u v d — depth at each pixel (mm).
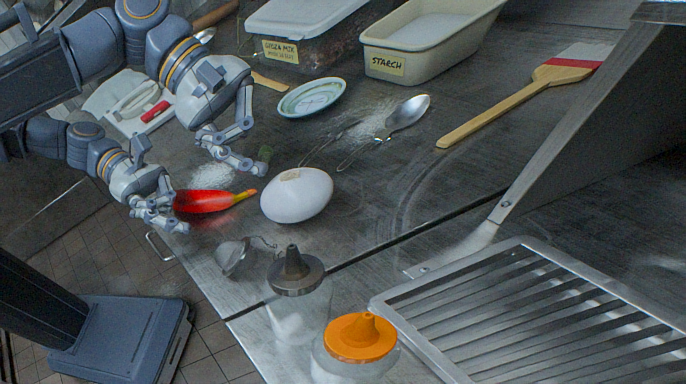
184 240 509
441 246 302
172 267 1496
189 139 601
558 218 255
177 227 426
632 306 202
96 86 1359
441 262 298
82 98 1395
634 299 201
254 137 506
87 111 938
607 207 238
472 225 292
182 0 941
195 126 356
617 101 171
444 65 351
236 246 422
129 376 1099
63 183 1789
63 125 453
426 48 327
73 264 1950
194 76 320
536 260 247
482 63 336
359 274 340
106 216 1952
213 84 306
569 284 225
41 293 1091
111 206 1965
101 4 1098
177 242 516
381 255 333
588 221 242
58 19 849
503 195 285
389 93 393
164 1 296
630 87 163
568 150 203
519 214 269
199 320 1310
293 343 357
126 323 1195
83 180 1797
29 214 1936
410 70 360
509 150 293
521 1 316
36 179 1730
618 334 210
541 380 217
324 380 324
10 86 339
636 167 234
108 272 1739
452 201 309
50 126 453
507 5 328
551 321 234
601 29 279
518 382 234
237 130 340
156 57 321
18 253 2210
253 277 416
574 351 212
